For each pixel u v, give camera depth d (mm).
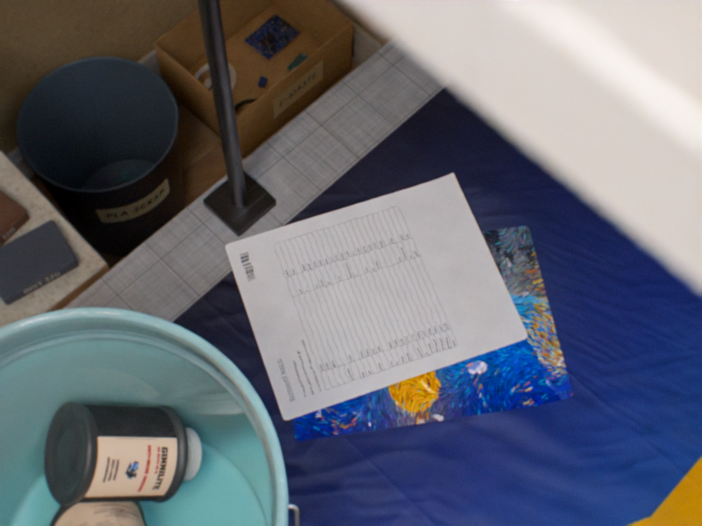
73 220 1979
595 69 69
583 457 1050
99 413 890
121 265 1124
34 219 1288
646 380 1088
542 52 72
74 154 2084
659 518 1026
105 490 880
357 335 1097
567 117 75
